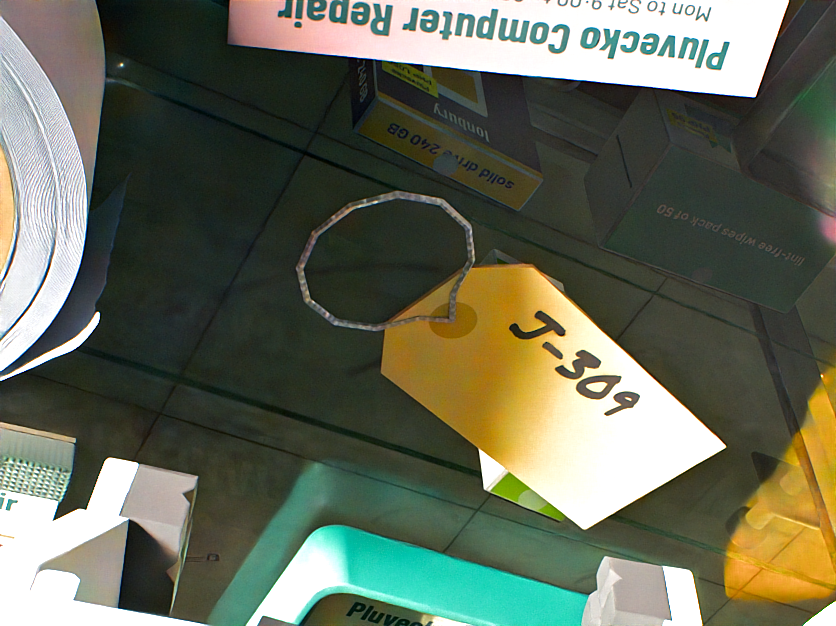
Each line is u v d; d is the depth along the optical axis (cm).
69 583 20.4
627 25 28.0
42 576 20.3
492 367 34.5
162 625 19.0
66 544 21.1
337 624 40.6
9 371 27.6
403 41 27.9
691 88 29.3
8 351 27.1
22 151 23.9
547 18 27.7
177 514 22.4
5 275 25.8
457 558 39.7
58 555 20.8
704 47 28.6
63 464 34.4
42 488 34.8
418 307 32.9
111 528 21.7
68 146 23.9
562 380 35.0
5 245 25.2
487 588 39.5
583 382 35.2
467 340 33.8
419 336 33.6
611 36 28.2
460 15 27.5
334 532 38.0
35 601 18.8
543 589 40.6
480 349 34.0
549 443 36.7
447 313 33.1
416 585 38.2
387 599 37.5
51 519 35.8
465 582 39.2
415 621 40.8
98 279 27.8
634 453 37.2
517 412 35.7
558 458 37.1
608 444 36.9
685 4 27.8
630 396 35.7
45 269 25.7
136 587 22.9
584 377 35.0
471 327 33.5
